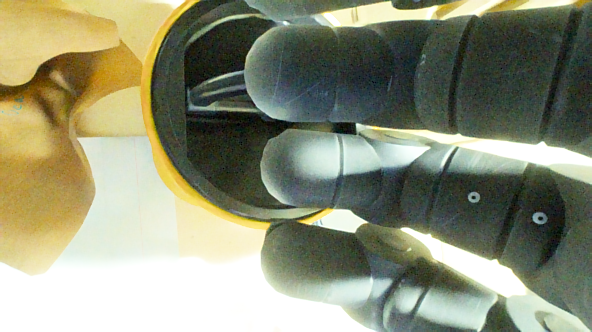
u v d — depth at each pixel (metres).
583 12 0.054
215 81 0.118
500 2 0.171
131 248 0.264
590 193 0.063
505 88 0.059
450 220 0.080
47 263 0.220
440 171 0.082
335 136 0.094
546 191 0.070
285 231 0.096
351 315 0.099
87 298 0.250
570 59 0.053
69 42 0.196
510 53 0.058
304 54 0.070
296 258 0.090
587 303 0.056
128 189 0.266
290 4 0.050
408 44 0.070
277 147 0.091
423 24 0.069
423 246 0.101
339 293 0.092
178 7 0.134
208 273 0.288
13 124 0.228
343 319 0.341
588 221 0.061
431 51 0.067
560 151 0.294
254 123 0.157
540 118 0.058
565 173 0.069
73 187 0.238
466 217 0.077
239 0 0.145
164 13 0.288
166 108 0.128
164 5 0.289
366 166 0.089
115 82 0.234
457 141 0.356
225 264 0.295
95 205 0.256
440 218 0.082
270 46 0.071
